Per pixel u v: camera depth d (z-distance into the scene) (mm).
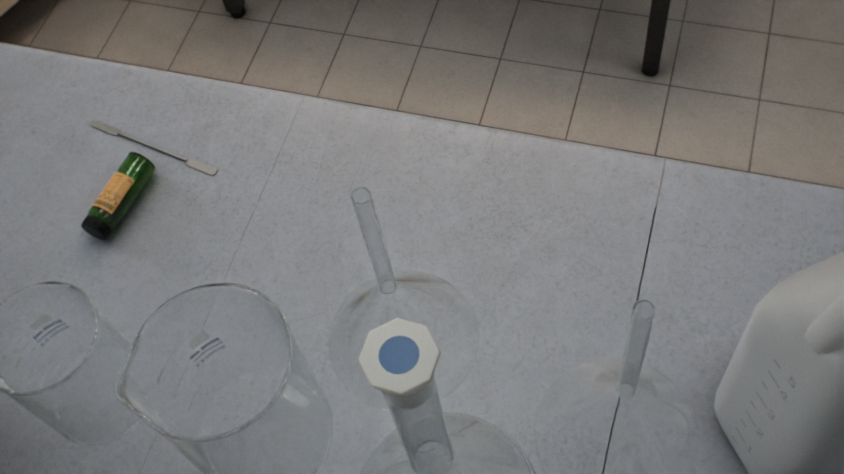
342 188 1039
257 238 1017
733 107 2123
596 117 2146
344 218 1019
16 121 1134
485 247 984
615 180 1010
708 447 856
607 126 2130
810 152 2044
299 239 1011
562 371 907
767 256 947
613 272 955
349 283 978
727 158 2057
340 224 1015
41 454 915
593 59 2232
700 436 862
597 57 2234
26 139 1118
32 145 1112
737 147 2069
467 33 2311
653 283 944
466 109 2193
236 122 1100
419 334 521
